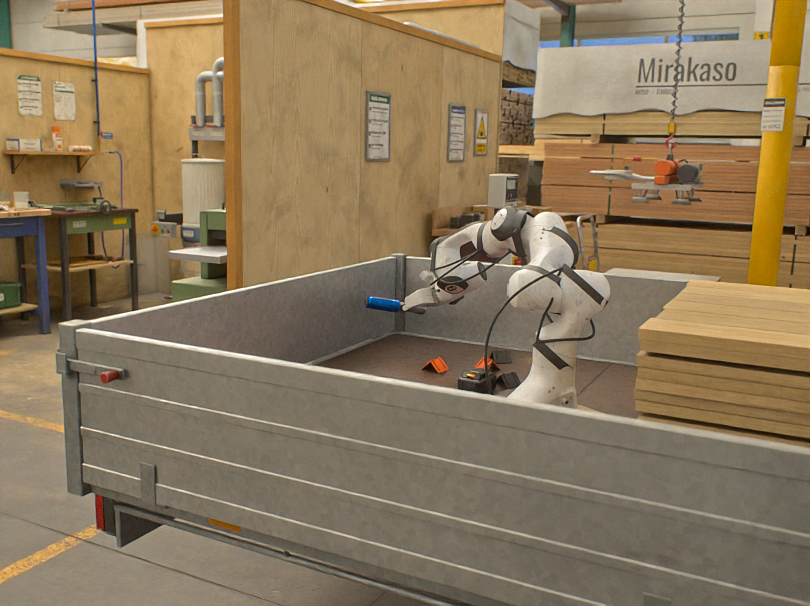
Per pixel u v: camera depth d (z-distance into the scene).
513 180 4.473
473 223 2.533
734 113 6.201
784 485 1.116
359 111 4.126
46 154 6.187
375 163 4.328
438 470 1.368
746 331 1.577
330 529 1.494
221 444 1.587
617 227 6.732
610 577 1.254
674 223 7.041
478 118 5.502
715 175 6.332
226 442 1.580
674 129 5.088
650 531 1.214
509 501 1.315
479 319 2.984
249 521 1.579
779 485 1.119
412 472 1.392
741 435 1.523
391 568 1.440
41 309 5.824
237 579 2.570
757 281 4.947
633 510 1.218
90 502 3.103
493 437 1.311
